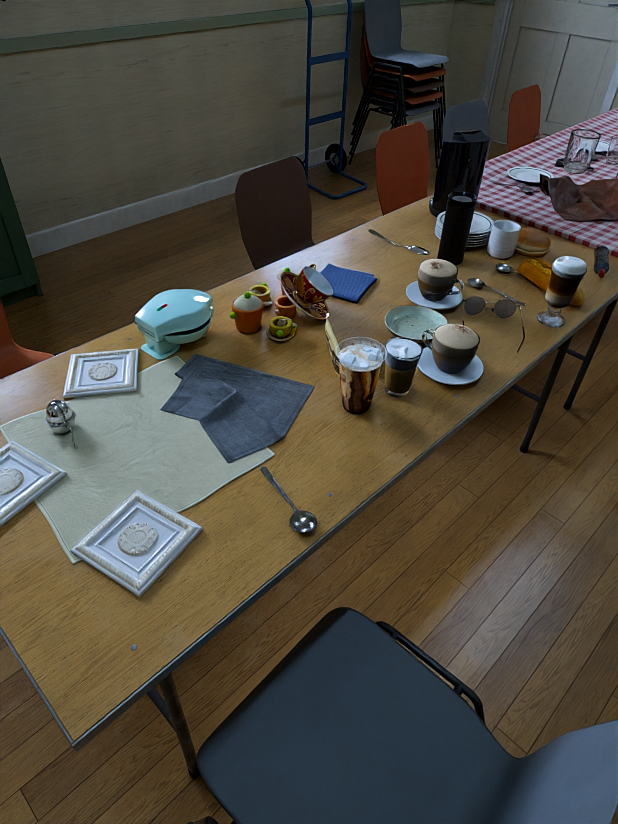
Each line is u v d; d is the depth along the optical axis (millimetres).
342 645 1088
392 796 914
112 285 2900
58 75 2759
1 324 1714
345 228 3486
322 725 985
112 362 1250
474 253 1706
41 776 1295
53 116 2832
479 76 4615
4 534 918
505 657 1533
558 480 2012
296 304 1338
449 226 1575
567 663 1526
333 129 4231
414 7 4211
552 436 2178
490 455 2092
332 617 1136
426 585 1687
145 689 755
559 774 784
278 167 2110
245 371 1248
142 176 3328
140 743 1351
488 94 4648
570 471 2046
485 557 1765
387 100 3999
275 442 1092
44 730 1365
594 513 1907
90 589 851
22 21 2552
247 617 1594
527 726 1406
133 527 925
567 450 2124
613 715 1432
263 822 878
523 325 1423
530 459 2084
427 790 922
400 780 931
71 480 1004
